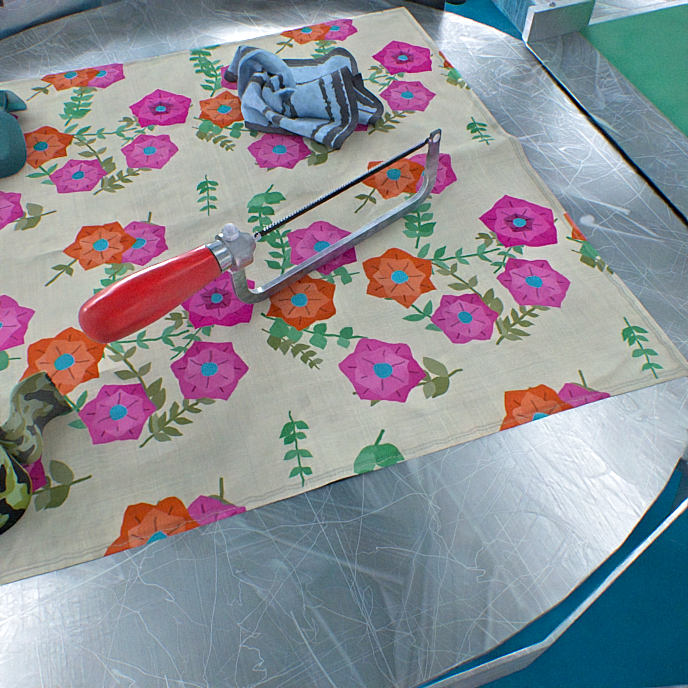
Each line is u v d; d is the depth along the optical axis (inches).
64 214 22.78
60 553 15.89
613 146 24.78
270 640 14.73
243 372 18.90
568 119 25.78
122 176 23.93
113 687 14.23
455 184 23.58
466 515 16.39
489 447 17.48
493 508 16.49
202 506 16.54
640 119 25.35
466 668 41.66
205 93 26.89
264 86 25.15
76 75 27.65
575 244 21.78
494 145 24.33
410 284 20.82
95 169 24.16
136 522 16.31
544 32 28.51
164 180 23.80
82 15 30.48
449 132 25.33
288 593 15.32
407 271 21.15
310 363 19.03
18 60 28.34
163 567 15.69
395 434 17.69
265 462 17.23
